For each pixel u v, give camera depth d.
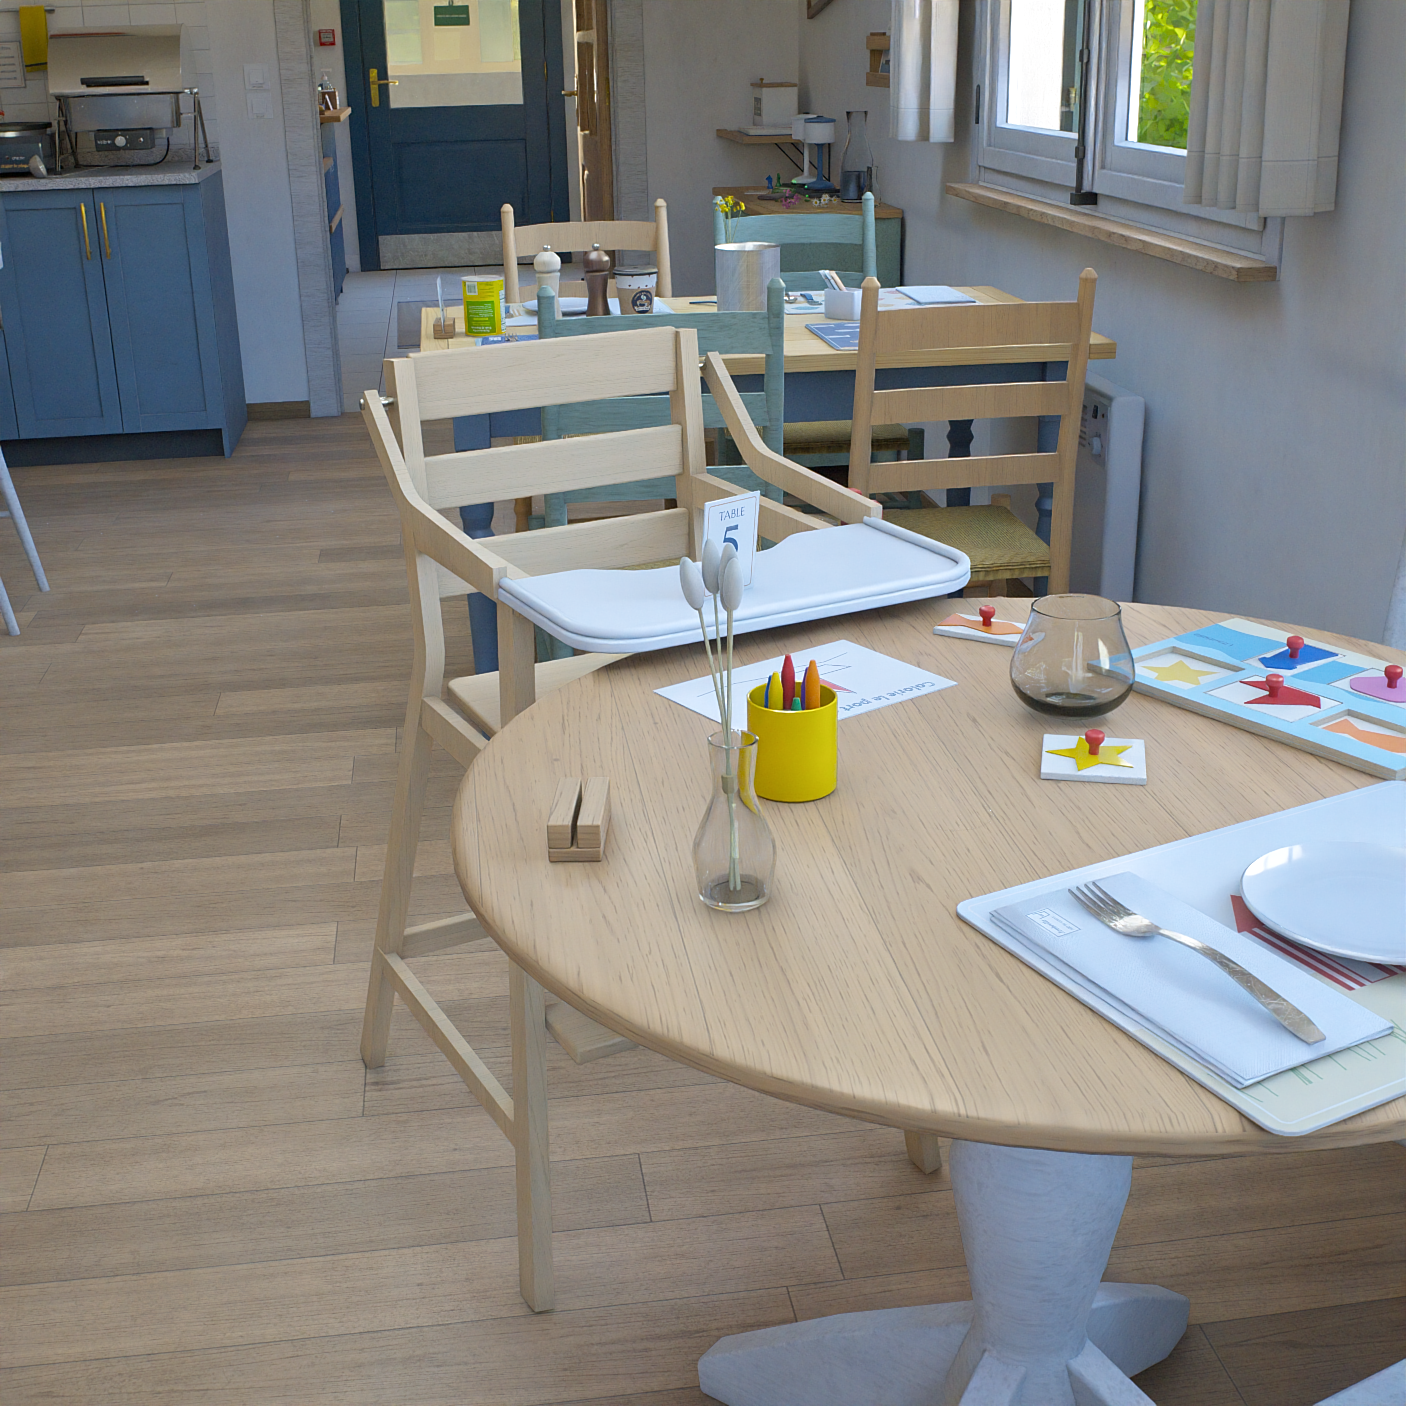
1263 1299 1.857
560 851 1.184
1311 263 2.599
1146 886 1.114
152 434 5.715
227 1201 2.051
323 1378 1.774
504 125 10.148
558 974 1.054
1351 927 1.054
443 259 10.360
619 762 1.348
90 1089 2.277
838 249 4.857
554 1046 2.358
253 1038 2.389
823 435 3.774
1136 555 3.373
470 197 10.265
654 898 1.135
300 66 5.909
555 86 10.101
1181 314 3.081
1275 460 2.765
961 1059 0.951
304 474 5.497
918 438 3.744
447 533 1.766
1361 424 2.490
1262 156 2.419
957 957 1.055
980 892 1.134
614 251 6.412
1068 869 1.162
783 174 6.277
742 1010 1.003
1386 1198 2.012
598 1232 1.988
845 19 5.407
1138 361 3.292
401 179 10.176
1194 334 3.033
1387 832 1.195
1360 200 2.444
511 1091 2.259
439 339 3.225
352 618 4.118
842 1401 1.626
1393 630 1.879
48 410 5.590
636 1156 2.123
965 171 4.288
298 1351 1.812
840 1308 1.861
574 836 1.201
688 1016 0.998
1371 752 1.311
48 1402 1.745
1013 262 3.977
